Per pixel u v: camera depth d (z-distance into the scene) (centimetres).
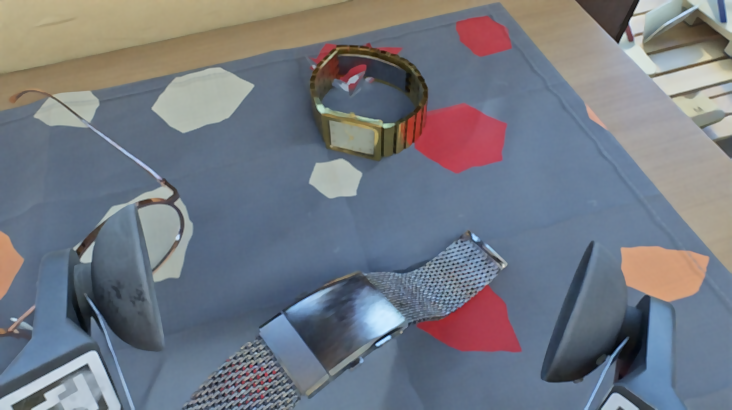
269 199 22.4
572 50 27.8
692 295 19.0
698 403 16.8
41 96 27.2
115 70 28.3
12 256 21.0
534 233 20.9
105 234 11.7
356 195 22.4
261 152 24.1
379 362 17.9
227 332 18.8
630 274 19.7
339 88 26.0
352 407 17.1
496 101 25.6
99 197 22.8
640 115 24.8
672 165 22.8
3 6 26.0
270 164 23.6
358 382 17.5
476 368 17.7
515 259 20.2
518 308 19.0
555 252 20.3
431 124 24.8
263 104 26.0
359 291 14.9
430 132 24.5
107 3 27.5
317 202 22.0
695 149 23.4
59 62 29.0
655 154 23.3
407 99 25.9
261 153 24.0
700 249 20.2
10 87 27.7
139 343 11.8
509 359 17.9
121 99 26.7
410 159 23.5
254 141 24.5
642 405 9.6
